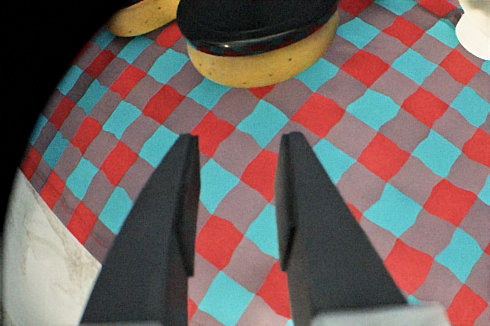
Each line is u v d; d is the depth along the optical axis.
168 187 0.064
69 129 0.131
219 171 0.160
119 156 0.144
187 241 0.069
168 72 0.148
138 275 0.052
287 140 0.084
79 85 0.129
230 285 0.164
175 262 0.063
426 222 0.183
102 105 0.137
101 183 0.142
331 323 0.057
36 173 0.126
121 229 0.055
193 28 0.104
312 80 0.169
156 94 0.147
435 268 0.178
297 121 0.169
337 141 0.174
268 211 0.167
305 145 0.084
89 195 0.140
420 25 0.182
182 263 0.072
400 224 0.182
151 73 0.144
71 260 0.139
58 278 0.137
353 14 0.172
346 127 0.175
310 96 0.169
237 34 0.110
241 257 0.165
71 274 0.140
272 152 0.166
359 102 0.176
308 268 0.065
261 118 0.164
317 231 0.071
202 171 0.158
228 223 0.163
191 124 0.155
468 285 0.189
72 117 0.131
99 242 0.144
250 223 0.165
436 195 0.186
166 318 0.052
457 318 0.190
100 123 0.138
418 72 0.183
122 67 0.138
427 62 0.184
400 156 0.182
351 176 0.176
